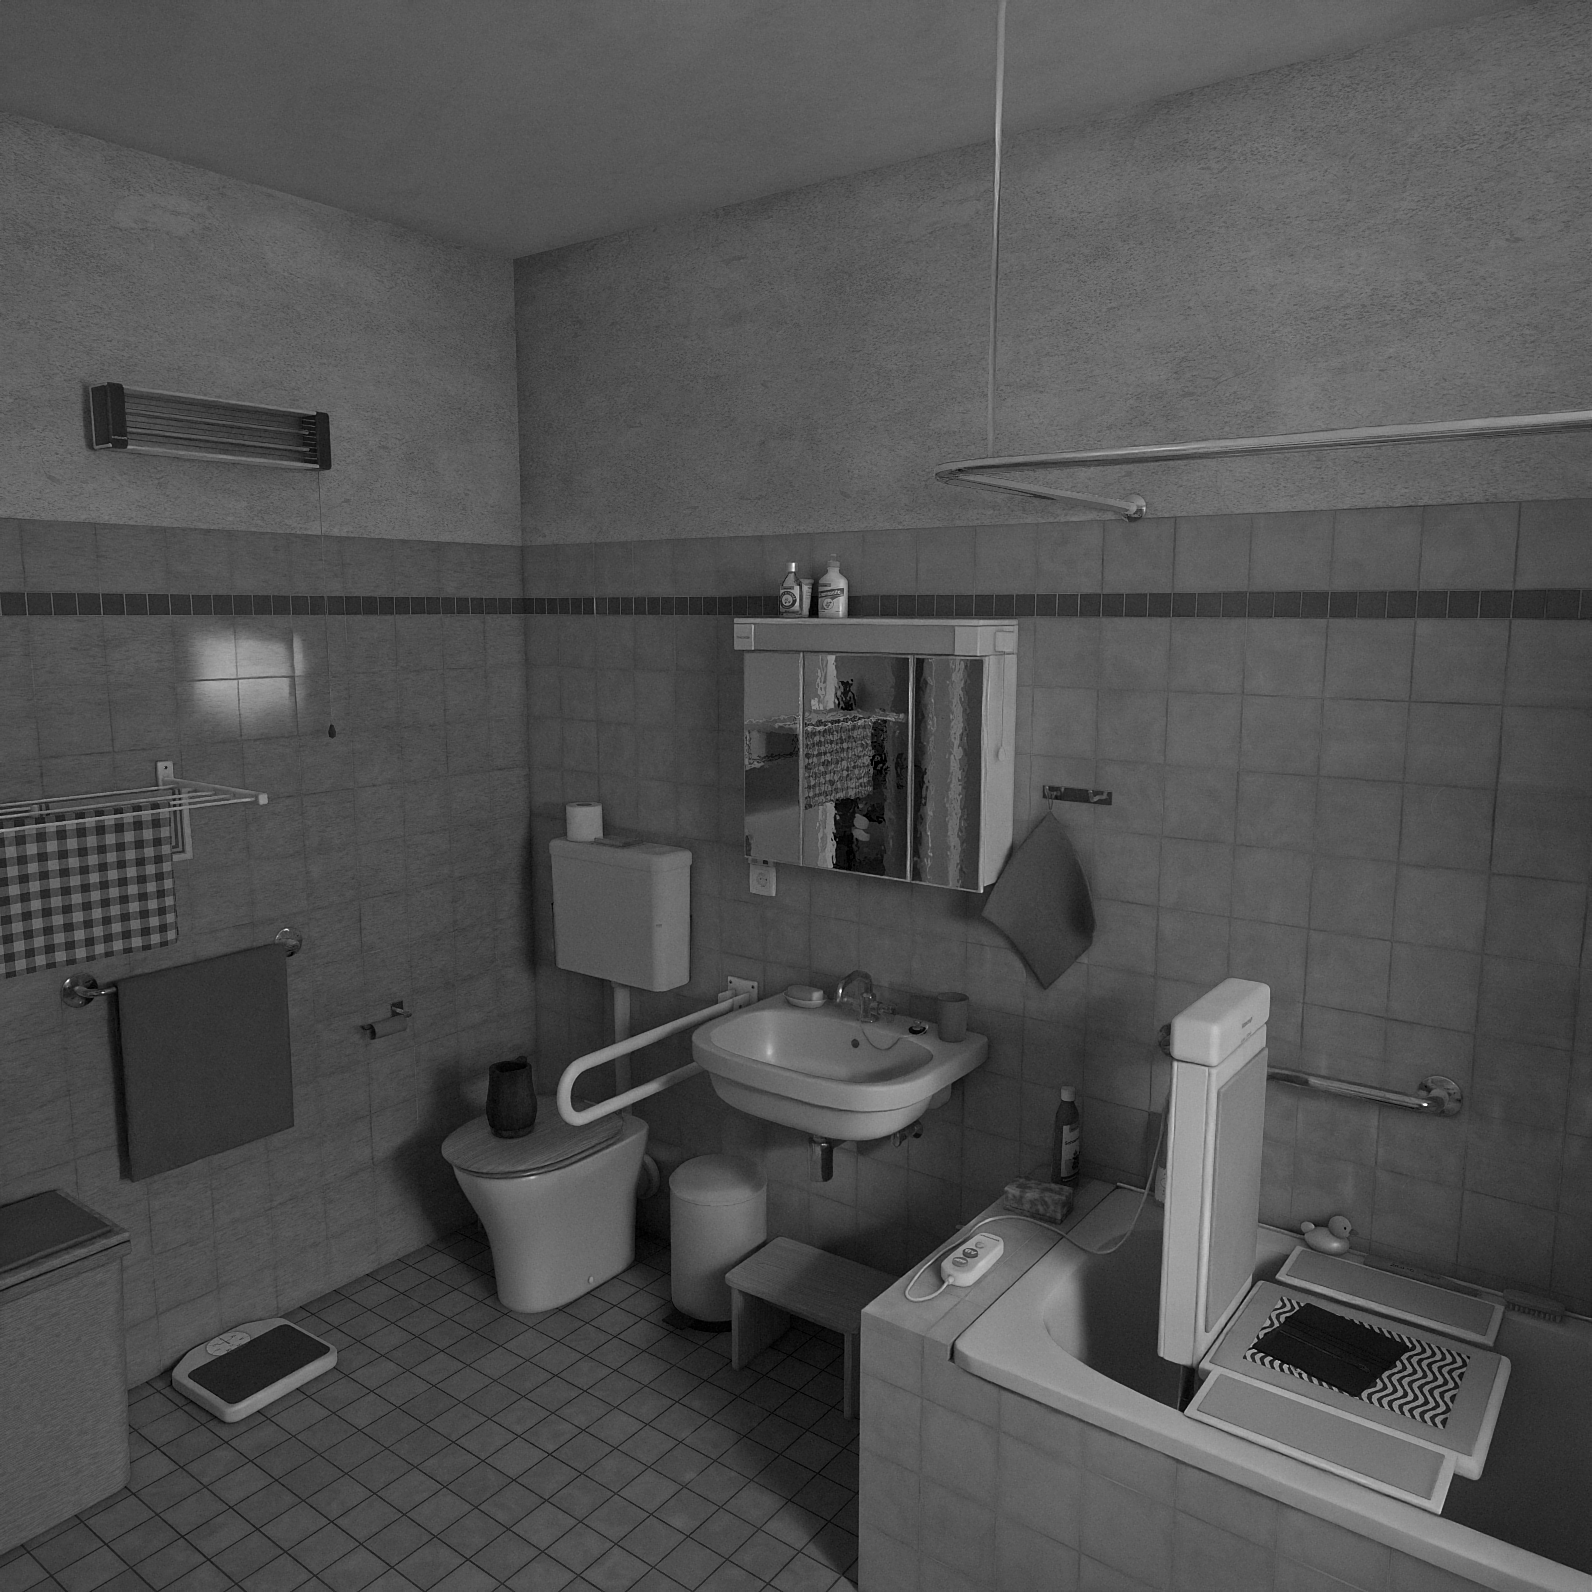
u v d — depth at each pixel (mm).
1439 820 2249
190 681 2874
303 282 3013
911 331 2780
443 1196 3603
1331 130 2226
